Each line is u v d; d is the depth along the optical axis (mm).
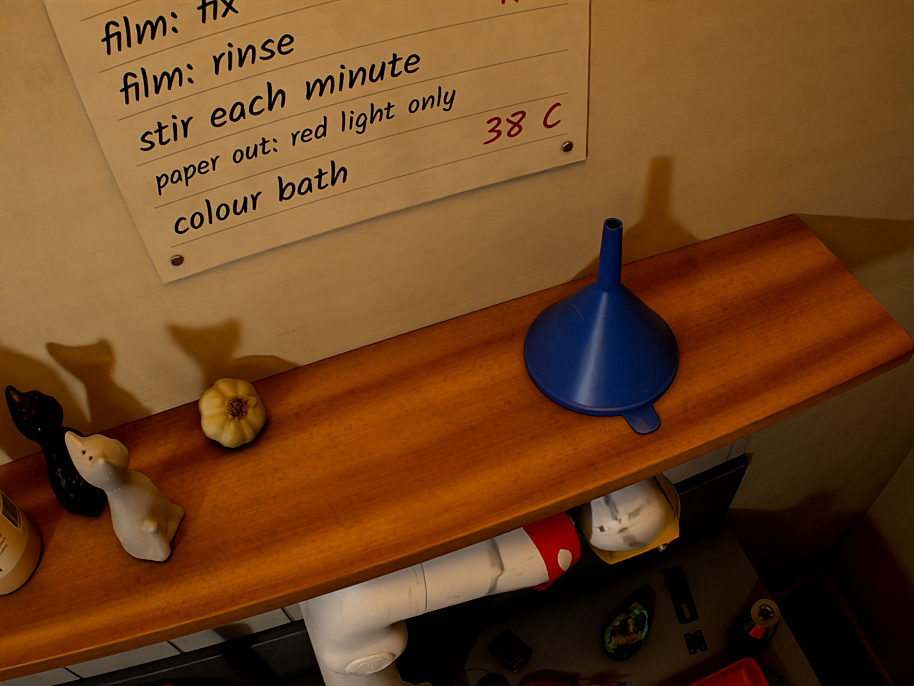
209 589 441
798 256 594
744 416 493
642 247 596
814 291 565
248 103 389
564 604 1017
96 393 504
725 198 586
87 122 362
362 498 479
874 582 1565
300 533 464
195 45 353
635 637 948
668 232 593
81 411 511
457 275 548
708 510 1027
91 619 428
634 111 490
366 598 482
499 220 523
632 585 1025
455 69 419
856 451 1185
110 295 450
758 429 503
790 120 544
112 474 390
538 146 482
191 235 438
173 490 492
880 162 624
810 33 484
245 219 444
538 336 532
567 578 1016
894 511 1438
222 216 437
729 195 585
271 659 894
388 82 411
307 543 459
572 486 471
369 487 484
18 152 356
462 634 1001
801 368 516
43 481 504
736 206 599
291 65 382
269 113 399
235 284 482
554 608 1015
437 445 502
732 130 532
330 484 488
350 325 547
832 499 1337
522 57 427
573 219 546
